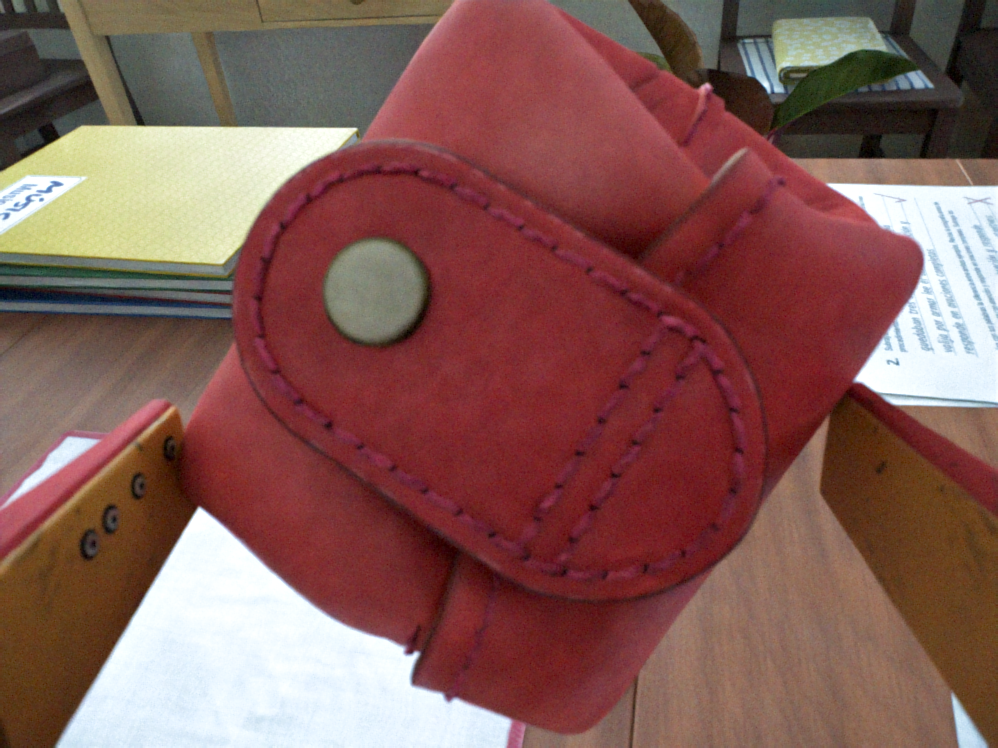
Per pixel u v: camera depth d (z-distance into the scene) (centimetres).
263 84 220.3
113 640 9.3
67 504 8.5
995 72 144.4
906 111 141.1
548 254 9.1
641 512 9.0
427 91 10.3
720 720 22.2
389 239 9.1
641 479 9.0
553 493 9.0
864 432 10.2
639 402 9.0
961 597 8.1
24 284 42.9
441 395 9.2
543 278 9.0
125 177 50.1
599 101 9.3
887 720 21.8
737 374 8.9
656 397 9.0
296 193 9.5
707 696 22.8
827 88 113.9
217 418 10.8
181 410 35.9
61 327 42.7
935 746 21.2
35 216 46.3
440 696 23.5
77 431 35.2
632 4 105.5
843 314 9.4
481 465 9.2
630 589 9.1
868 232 9.2
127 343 40.8
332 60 211.5
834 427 11.2
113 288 41.9
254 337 9.6
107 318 43.1
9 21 211.6
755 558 26.6
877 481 9.9
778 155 12.9
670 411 8.9
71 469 9.1
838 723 21.9
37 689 7.8
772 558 26.5
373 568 9.7
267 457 10.3
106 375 38.7
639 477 9.0
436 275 9.2
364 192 9.3
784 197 8.8
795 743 21.5
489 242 9.1
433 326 9.2
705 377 8.9
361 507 9.9
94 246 42.4
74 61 210.9
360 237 9.4
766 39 169.8
